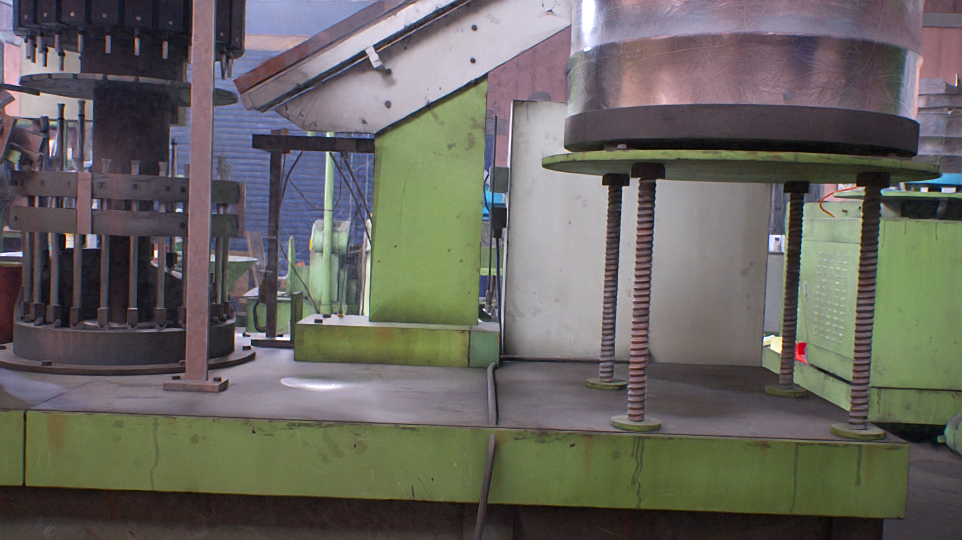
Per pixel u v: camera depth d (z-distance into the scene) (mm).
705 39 1359
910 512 3462
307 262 11642
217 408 1489
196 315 1639
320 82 2044
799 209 1799
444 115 2050
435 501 1440
